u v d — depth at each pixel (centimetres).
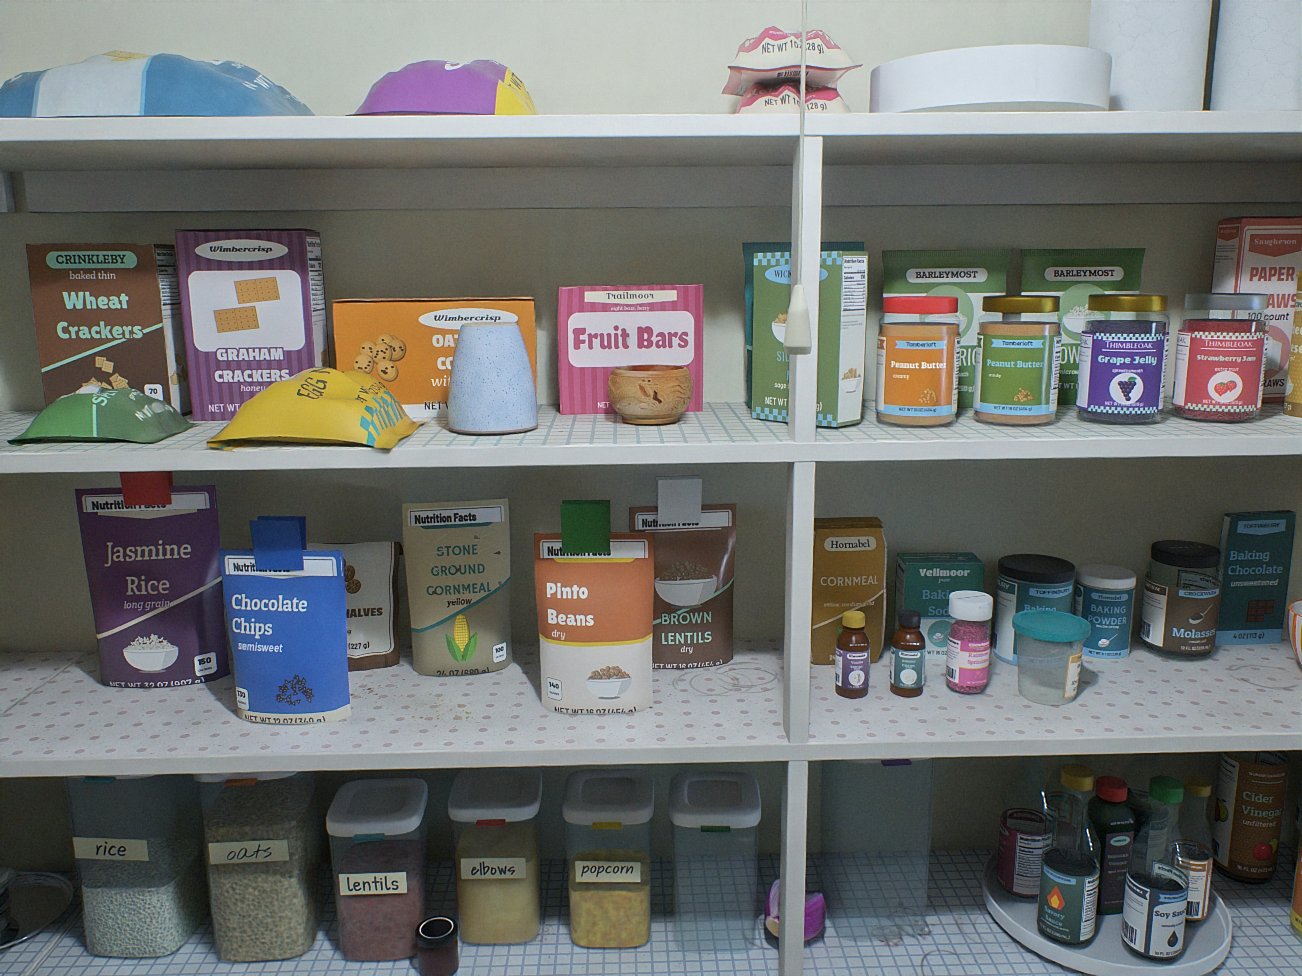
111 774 101.5
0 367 122.9
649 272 122.7
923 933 121.2
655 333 114.7
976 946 118.8
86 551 116.9
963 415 112.4
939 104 96.5
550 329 123.7
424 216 120.7
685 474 127.7
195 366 112.2
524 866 117.2
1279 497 130.3
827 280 100.9
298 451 95.6
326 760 101.8
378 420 98.0
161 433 102.7
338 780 134.6
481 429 101.5
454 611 118.8
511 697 114.3
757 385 109.4
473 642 119.4
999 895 125.7
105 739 105.1
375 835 112.7
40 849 135.4
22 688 118.1
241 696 108.3
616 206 119.2
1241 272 116.2
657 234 121.9
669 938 120.7
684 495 119.4
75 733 106.5
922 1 117.5
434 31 116.8
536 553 108.8
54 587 128.4
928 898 127.9
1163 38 105.8
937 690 115.1
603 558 108.9
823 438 98.6
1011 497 129.4
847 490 128.7
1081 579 123.6
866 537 119.4
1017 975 113.9
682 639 120.7
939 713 109.3
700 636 120.9
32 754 102.0
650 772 135.5
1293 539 131.5
